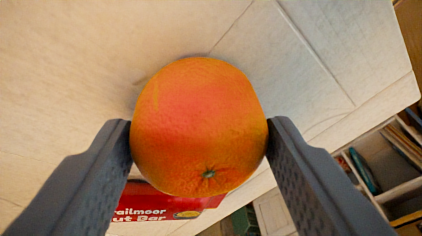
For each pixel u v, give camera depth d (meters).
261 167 0.183
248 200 0.228
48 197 0.056
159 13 0.084
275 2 0.090
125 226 0.219
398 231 1.222
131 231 0.231
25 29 0.080
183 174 0.079
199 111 0.070
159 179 0.080
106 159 0.071
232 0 0.086
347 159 1.567
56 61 0.090
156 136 0.072
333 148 0.182
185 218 0.178
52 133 0.117
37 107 0.104
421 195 1.473
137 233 0.238
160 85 0.079
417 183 1.279
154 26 0.087
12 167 0.130
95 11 0.080
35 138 0.117
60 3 0.076
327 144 0.176
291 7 0.092
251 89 0.089
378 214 0.054
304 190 0.066
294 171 0.073
